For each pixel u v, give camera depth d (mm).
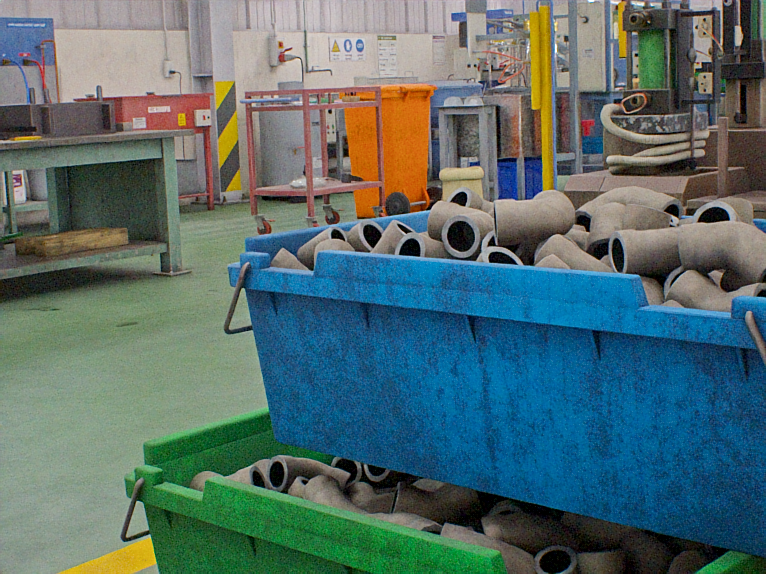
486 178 9175
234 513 1110
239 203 10374
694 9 11109
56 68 9206
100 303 5542
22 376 4118
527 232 1064
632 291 897
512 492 1040
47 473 3027
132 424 3456
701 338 864
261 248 1242
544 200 1074
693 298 931
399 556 980
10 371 4202
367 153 8574
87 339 4716
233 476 1251
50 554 2481
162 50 10140
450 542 950
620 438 951
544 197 1103
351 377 1141
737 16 3581
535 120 9293
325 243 1198
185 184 9694
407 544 973
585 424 971
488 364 1024
